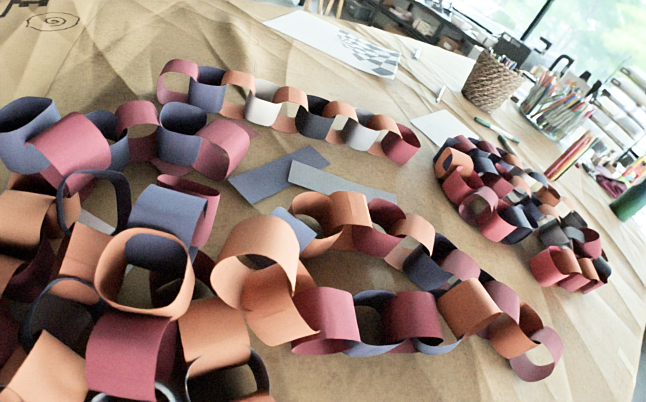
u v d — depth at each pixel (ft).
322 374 0.811
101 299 0.618
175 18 1.921
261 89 1.446
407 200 1.474
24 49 1.195
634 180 3.715
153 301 0.715
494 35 10.770
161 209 0.610
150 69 1.431
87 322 0.665
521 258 1.537
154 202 0.616
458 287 0.874
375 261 1.152
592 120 8.553
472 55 8.105
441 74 3.345
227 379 0.717
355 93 2.056
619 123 7.889
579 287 1.453
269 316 0.667
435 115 2.353
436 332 0.825
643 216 3.630
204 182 1.099
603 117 8.658
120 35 1.539
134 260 0.617
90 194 0.891
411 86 2.610
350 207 1.029
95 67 1.294
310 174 1.324
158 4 2.001
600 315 1.501
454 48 12.085
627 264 2.166
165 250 0.608
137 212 0.589
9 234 0.586
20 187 0.712
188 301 0.632
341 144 1.560
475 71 2.921
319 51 2.359
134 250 0.603
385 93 2.260
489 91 2.868
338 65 2.295
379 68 2.502
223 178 1.114
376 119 1.561
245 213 1.079
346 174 1.429
